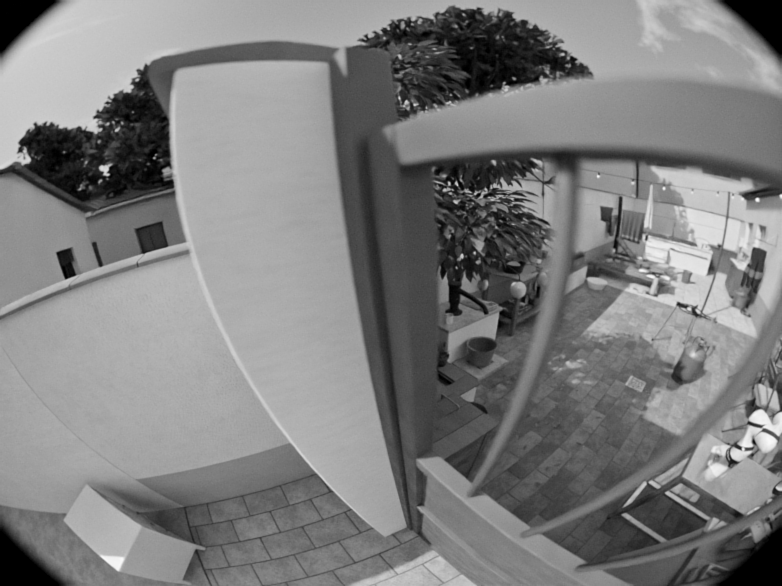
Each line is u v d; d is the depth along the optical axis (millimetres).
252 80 159
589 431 1524
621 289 4003
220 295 228
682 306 2008
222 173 189
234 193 202
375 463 485
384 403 361
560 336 2886
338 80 180
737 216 4070
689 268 4637
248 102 169
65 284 489
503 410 1950
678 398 1473
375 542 936
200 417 922
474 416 1129
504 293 3530
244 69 148
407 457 412
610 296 3773
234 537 843
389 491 605
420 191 202
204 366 879
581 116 70
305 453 365
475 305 2750
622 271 4222
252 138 188
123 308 647
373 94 188
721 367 1538
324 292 287
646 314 3038
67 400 523
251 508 1111
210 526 879
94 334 592
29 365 393
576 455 1347
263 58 152
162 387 796
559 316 134
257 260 237
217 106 157
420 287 239
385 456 491
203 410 923
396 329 271
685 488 631
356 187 222
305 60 172
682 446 65
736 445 311
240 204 209
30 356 399
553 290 128
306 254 261
